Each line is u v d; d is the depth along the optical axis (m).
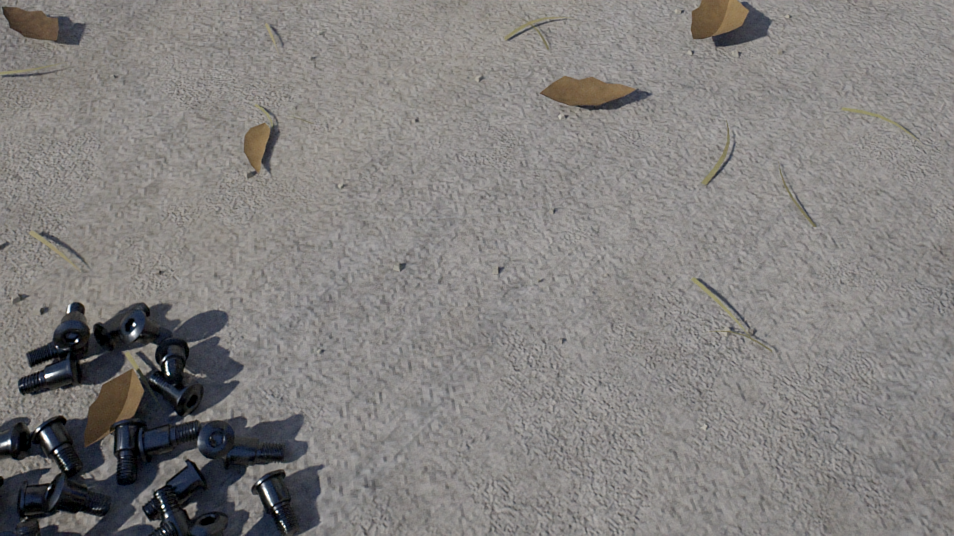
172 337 0.353
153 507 0.313
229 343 0.364
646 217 0.419
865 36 0.519
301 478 0.328
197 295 0.378
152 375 0.346
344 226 0.406
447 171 0.432
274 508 0.314
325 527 0.317
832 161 0.450
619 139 0.452
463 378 0.358
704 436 0.347
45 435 0.326
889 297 0.395
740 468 0.339
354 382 0.355
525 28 0.508
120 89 0.459
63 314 0.369
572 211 0.419
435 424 0.344
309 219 0.408
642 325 0.379
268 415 0.344
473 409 0.349
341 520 0.319
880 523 0.328
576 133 0.454
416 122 0.453
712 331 0.375
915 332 0.384
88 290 0.377
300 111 0.454
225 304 0.376
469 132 0.450
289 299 0.379
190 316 0.371
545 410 0.350
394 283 0.387
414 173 0.430
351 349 0.364
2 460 0.328
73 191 0.413
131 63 0.473
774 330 0.381
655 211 0.421
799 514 0.328
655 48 0.502
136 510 0.318
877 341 0.380
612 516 0.324
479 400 0.352
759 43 0.510
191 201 0.412
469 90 0.471
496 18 0.513
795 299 0.392
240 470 0.329
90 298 0.375
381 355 0.363
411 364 0.361
